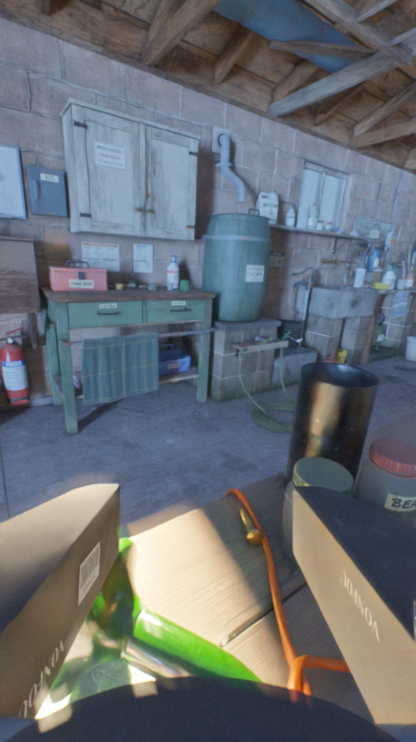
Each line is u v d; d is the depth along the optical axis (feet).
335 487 1.144
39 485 5.296
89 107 6.013
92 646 0.751
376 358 13.376
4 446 6.283
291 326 10.156
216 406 8.465
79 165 6.219
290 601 1.120
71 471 5.673
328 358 10.806
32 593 0.201
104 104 6.903
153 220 7.344
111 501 0.365
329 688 0.895
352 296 10.984
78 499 0.353
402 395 9.864
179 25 5.999
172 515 4.828
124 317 6.699
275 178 9.899
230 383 8.704
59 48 6.229
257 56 8.247
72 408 6.666
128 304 6.664
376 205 12.999
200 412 8.090
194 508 4.986
